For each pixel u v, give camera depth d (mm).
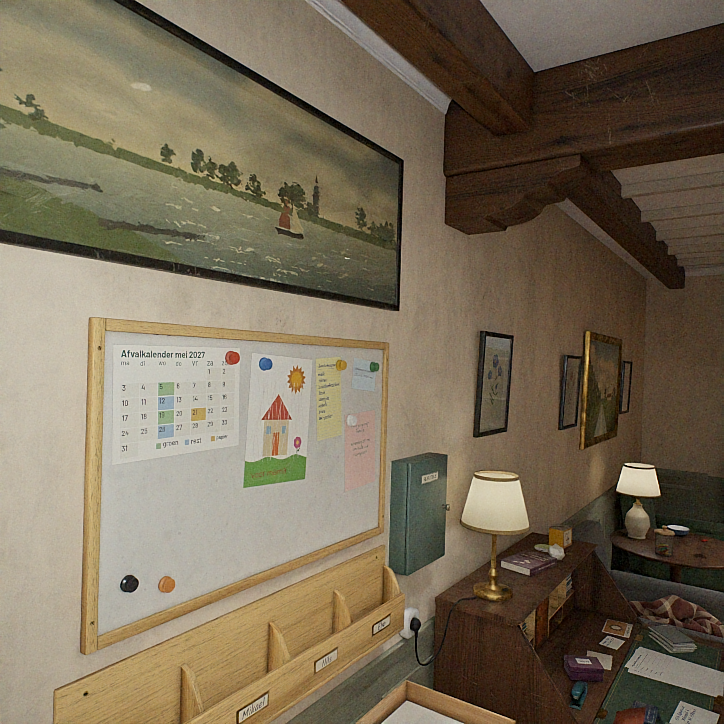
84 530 986
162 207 1089
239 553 1276
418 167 1898
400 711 1648
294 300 1419
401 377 1846
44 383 932
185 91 1125
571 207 3296
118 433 1028
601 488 4193
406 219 1845
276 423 1361
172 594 1133
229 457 1245
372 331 1703
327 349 1513
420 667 1989
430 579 2046
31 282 911
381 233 1705
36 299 918
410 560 1775
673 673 2133
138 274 1066
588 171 1877
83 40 956
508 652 1871
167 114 1093
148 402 1077
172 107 1101
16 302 894
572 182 1933
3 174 862
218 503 1223
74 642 985
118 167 1014
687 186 2796
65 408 961
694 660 2236
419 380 1943
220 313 1228
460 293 2183
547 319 3056
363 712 1719
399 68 1764
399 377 1836
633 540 3867
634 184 2929
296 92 1404
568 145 1797
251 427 1295
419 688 1702
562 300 3270
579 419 3641
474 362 2305
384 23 1299
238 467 1267
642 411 5501
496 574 2047
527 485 2867
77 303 973
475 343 2308
